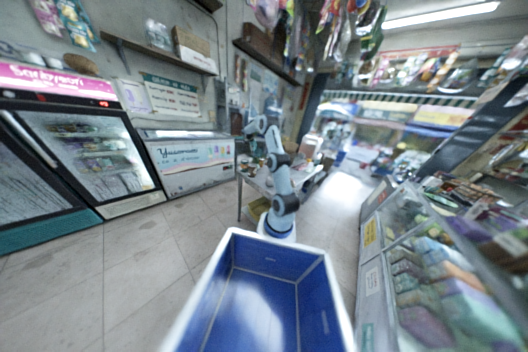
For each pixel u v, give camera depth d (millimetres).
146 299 753
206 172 1679
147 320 681
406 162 4181
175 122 1581
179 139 1247
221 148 1679
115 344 595
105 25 938
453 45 1685
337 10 1278
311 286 613
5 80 560
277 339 589
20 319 600
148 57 1172
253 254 691
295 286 796
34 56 610
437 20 1555
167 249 1028
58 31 811
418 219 769
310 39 2344
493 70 1492
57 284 734
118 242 1006
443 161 2188
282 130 3484
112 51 1015
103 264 863
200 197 1671
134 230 1117
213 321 604
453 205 762
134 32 1049
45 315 627
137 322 669
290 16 1468
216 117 1952
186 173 1472
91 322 638
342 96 4081
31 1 711
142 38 1095
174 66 1334
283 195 566
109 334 617
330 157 2231
